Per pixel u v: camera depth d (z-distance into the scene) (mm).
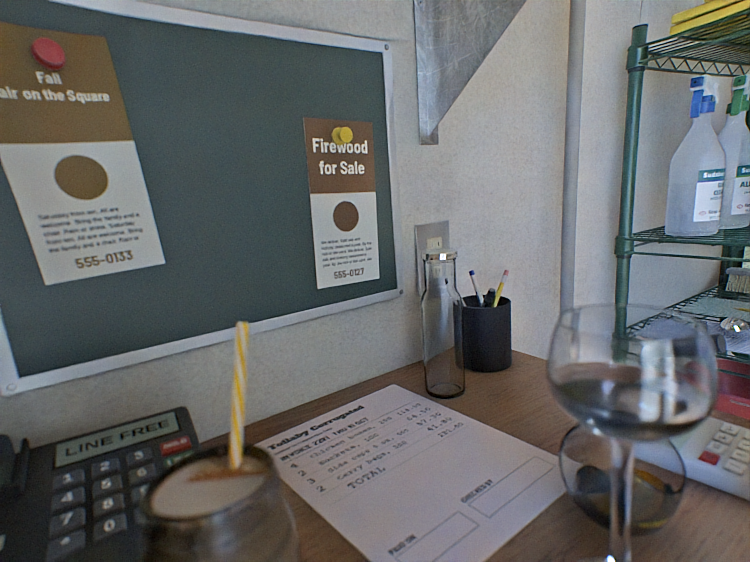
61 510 372
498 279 839
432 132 685
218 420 565
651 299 1200
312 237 592
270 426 571
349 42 583
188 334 520
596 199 985
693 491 416
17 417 451
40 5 415
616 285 1019
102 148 449
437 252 575
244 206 535
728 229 1001
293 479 464
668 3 1025
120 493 388
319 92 571
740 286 1277
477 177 768
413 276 717
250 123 527
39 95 418
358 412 585
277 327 579
